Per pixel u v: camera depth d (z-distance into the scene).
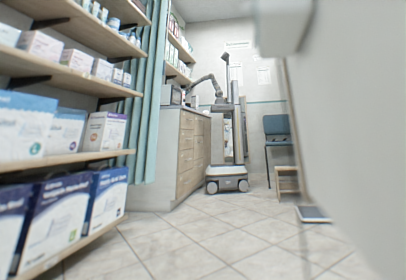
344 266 0.966
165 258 1.085
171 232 1.384
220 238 1.278
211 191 2.254
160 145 1.991
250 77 3.512
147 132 1.692
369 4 0.197
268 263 1.010
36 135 0.879
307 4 0.346
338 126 0.304
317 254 1.070
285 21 0.377
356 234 0.277
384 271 0.216
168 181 1.858
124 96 1.659
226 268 0.984
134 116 1.701
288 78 0.702
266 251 1.115
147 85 1.805
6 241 0.748
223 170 2.358
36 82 1.065
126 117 1.555
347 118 0.270
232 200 2.031
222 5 3.645
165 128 2.047
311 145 0.480
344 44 0.258
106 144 1.331
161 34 2.016
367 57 0.209
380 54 0.187
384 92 0.187
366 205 0.241
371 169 0.222
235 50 3.752
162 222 1.557
